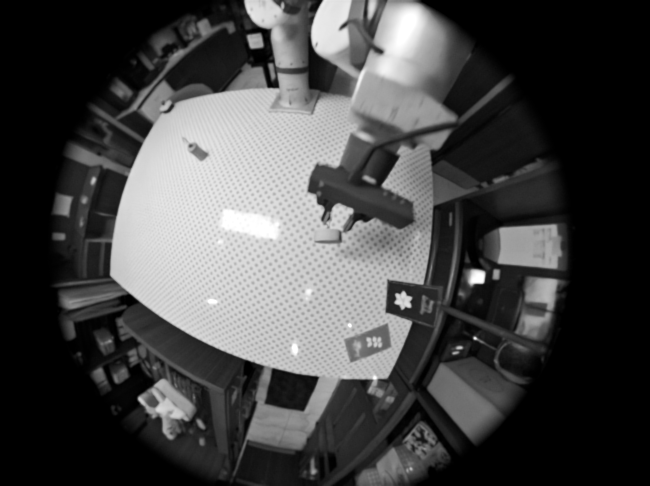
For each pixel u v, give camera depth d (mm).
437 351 398
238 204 434
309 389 1224
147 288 416
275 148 446
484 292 405
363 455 363
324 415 1078
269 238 428
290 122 453
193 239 428
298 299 418
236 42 1024
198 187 439
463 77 365
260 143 447
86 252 484
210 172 442
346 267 423
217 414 322
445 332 403
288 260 424
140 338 339
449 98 567
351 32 56
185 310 413
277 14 102
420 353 487
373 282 420
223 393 332
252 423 1171
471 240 419
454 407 217
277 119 455
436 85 56
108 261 715
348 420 690
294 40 190
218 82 1224
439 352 392
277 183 438
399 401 436
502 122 392
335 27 60
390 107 75
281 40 187
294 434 1159
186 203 436
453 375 300
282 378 1235
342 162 165
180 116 467
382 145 81
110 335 663
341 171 129
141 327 393
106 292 639
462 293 407
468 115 576
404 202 128
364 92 73
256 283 420
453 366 348
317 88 1015
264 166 442
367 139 127
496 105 343
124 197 442
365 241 427
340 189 123
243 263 424
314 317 414
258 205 434
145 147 459
